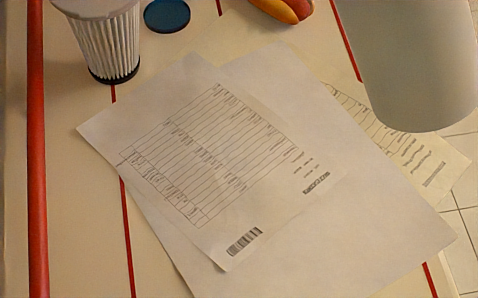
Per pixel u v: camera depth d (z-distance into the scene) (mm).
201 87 739
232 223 647
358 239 637
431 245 629
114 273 623
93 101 733
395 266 621
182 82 743
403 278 615
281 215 648
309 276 617
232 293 610
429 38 283
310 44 773
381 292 608
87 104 731
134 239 642
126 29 686
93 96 737
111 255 633
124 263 628
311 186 667
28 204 611
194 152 692
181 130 708
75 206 662
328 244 634
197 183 672
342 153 690
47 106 731
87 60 727
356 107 722
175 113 720
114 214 657
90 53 709
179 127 710
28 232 596
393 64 293
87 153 696
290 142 697
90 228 649
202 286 613
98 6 644
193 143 698
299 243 635
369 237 638
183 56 765
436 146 704
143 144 699
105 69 730
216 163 684
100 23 661
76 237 644
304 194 661
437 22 281
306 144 696
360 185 664
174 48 773
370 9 279
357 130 705
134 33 703
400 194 662
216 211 655
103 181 678
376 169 674
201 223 648
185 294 611
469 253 1605
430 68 292
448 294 606
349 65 755
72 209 660
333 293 608
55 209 661
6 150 700
